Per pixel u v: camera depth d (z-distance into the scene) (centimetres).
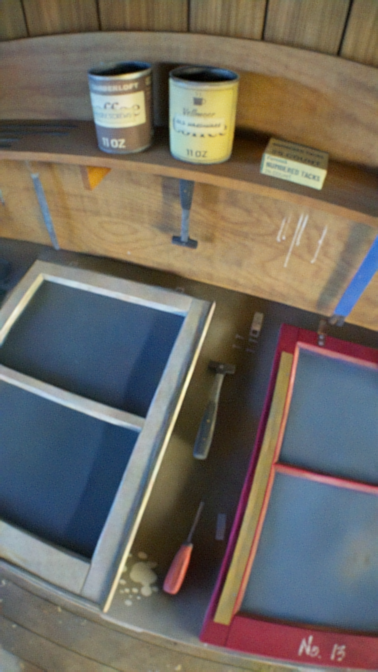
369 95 41.9
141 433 67.1
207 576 55.7
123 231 85.9
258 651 45.7
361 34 40.4
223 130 45.3
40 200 78.7
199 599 53.2
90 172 58.5
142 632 108.2
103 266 96.2
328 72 41.3
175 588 52.0
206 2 43.2
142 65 45.5
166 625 50.2
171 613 51.5
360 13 37.7
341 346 81.0
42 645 100.9
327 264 74.5
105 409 69.3
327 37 42.9
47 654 99.0
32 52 48.6
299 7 40.1
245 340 84.3
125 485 61.2
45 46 47.4
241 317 88.0
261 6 41.6
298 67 42.2
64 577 50.8
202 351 82.2
